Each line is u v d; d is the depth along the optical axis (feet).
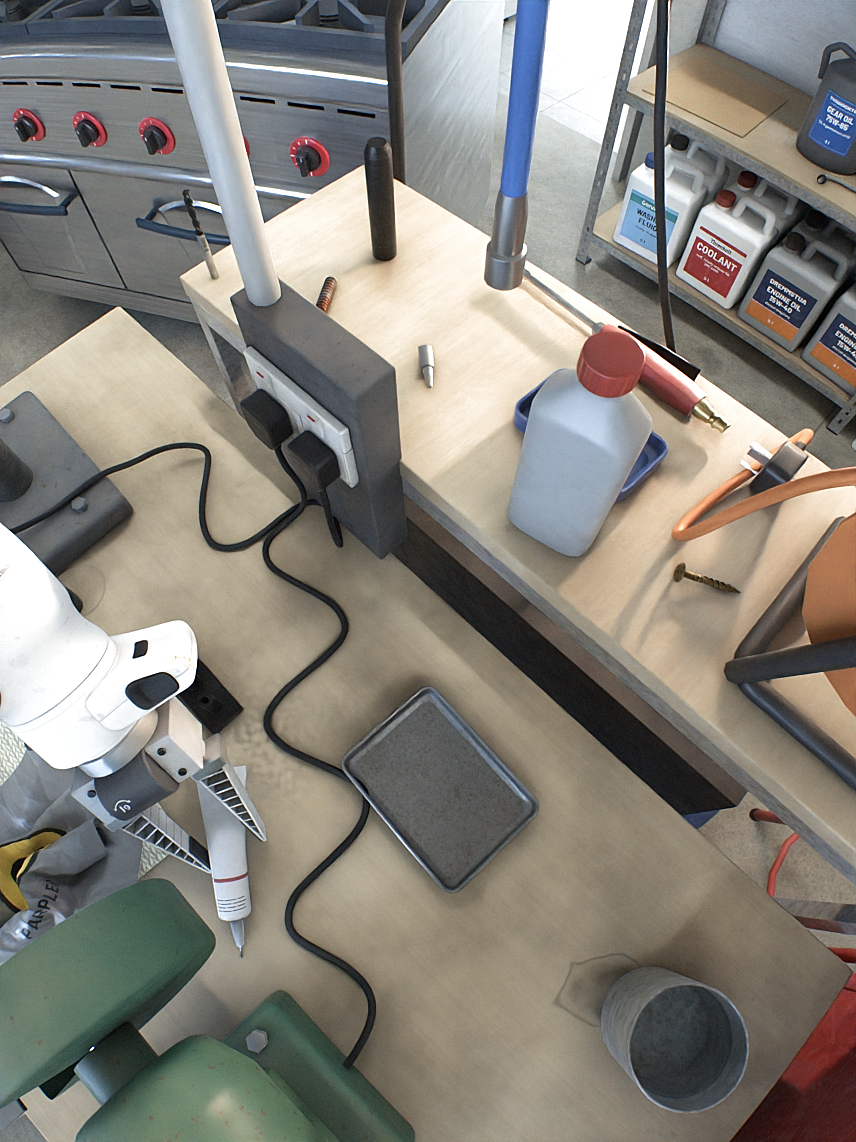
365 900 1.756
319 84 3.265
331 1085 1.408
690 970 1.676
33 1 3.700
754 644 1.490
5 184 4.658
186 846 1.678
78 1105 1.515
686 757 2.043
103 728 1.339
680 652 1.541
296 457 1.650
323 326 1.484
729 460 1.766
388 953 1.701
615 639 1.554
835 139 4.177
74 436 2.389
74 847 1.644
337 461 1.663
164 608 2.106
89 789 1.434
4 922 1.624
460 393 1.855
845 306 4.791
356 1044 1.535
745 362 5.918
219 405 2.444
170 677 1.367
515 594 2.271
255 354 1.627
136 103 3.699
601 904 1.751
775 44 4.803
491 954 1.700
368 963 1.690
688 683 1.510
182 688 1.390
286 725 1.953
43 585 1.271
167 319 6.115
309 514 2.251
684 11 5.128
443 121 4.162
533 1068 1.581
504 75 7.951
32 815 1.790
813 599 1.208
